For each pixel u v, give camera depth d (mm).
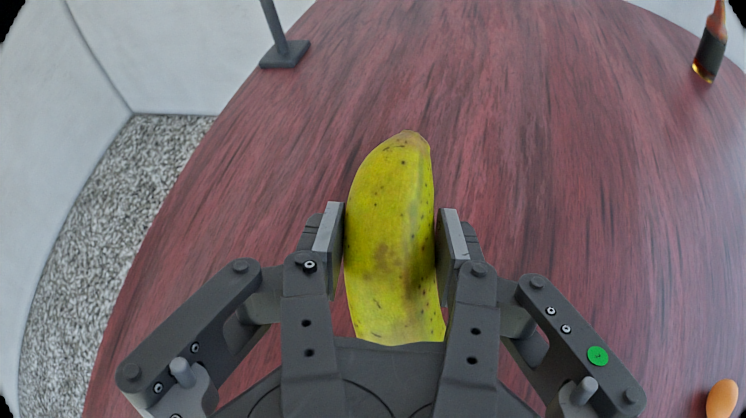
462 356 72
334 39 477
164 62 1282
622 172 305
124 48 1234
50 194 1268
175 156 1461
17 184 1013
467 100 376
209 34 1089
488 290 98
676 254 251
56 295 1158
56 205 1323
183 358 70
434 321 137
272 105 413
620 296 245
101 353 270
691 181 287
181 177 374
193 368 76
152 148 1529
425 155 141
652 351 214
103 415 234
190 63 1257
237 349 97
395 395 69
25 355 989
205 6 968
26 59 830
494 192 312
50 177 1249
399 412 65
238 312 104
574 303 250
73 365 971
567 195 301
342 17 513
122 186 1430
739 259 226
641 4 538
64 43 1068
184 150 1470
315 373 66
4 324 892
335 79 422
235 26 1035
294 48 458
